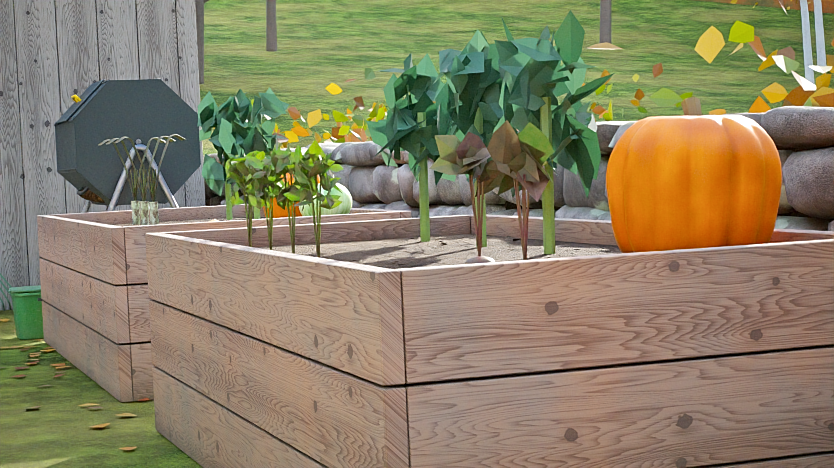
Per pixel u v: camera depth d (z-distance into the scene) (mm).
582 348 2428
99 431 4175
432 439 2354
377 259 3423
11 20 8018
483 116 3667
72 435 4130
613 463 2451
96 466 3680
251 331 3073
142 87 7052
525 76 3267
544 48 3243
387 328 2326
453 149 3120
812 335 2558
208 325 3442
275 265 2871
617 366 2461
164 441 3977
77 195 8151
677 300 2478
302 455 2779
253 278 3033
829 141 3274
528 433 2404
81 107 7071
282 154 3516
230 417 3291
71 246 5479
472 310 2368
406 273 2333
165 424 3995
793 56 6198
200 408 3575
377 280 2322
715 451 2508
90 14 8143
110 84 7006
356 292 2420
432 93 4072
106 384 4899
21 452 3911
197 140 7138
